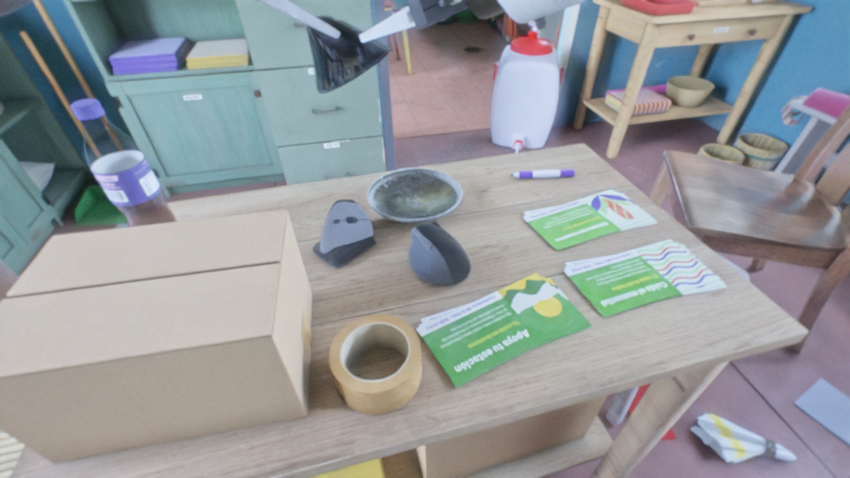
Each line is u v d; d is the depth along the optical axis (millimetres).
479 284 605
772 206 1246
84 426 387
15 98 1887
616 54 2454
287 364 393
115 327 359
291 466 415
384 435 438
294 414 445
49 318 368
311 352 518
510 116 2336
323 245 626
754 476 1069
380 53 507
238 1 1363
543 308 565
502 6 361
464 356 507
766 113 2303
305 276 558
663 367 497
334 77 499
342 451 425
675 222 714
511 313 559
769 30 2041
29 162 1967
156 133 1863
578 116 2585
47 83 1907
